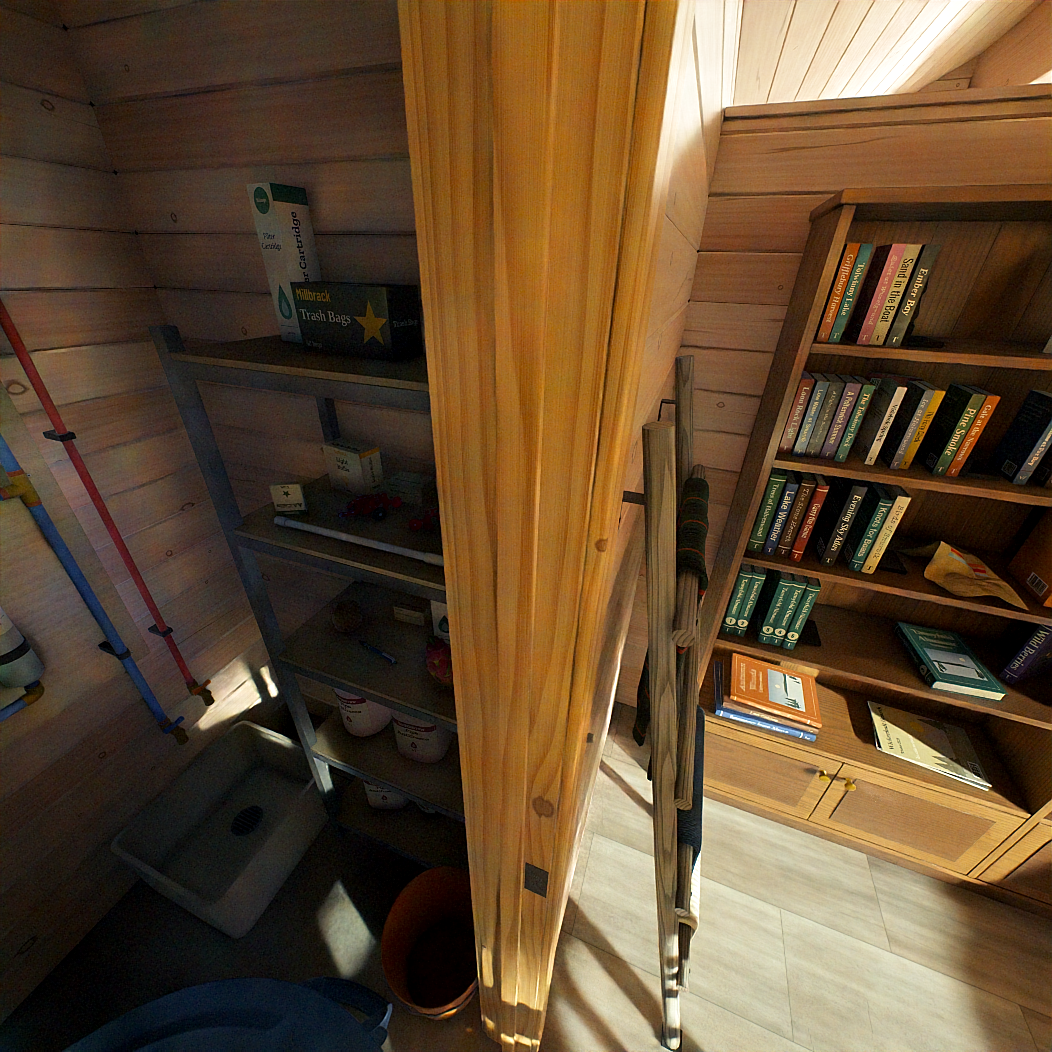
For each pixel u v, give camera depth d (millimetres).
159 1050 583
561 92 229
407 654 1129
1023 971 1307
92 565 1139
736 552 1194
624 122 226
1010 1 1922
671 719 634
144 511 1246
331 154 857
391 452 1143
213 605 1500
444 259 289
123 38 894
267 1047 588
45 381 1004
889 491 1089
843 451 1043
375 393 644
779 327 1202
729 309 1223
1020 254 978
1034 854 1301
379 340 727
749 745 1491
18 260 929
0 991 1148
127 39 892
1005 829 1299
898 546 1264
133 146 997
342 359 742
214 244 1041
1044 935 1381
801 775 1471
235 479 1416
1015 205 767
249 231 996
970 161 951
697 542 680
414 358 767
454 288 295
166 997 625
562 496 339
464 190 266
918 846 1437
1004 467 999
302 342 873
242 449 1338
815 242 990
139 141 987
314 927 1353
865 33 1401
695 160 597
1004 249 983
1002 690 1163
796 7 1013
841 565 1173
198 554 1416
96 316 1065
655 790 715
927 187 759
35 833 1153
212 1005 619
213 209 1000
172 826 1462
